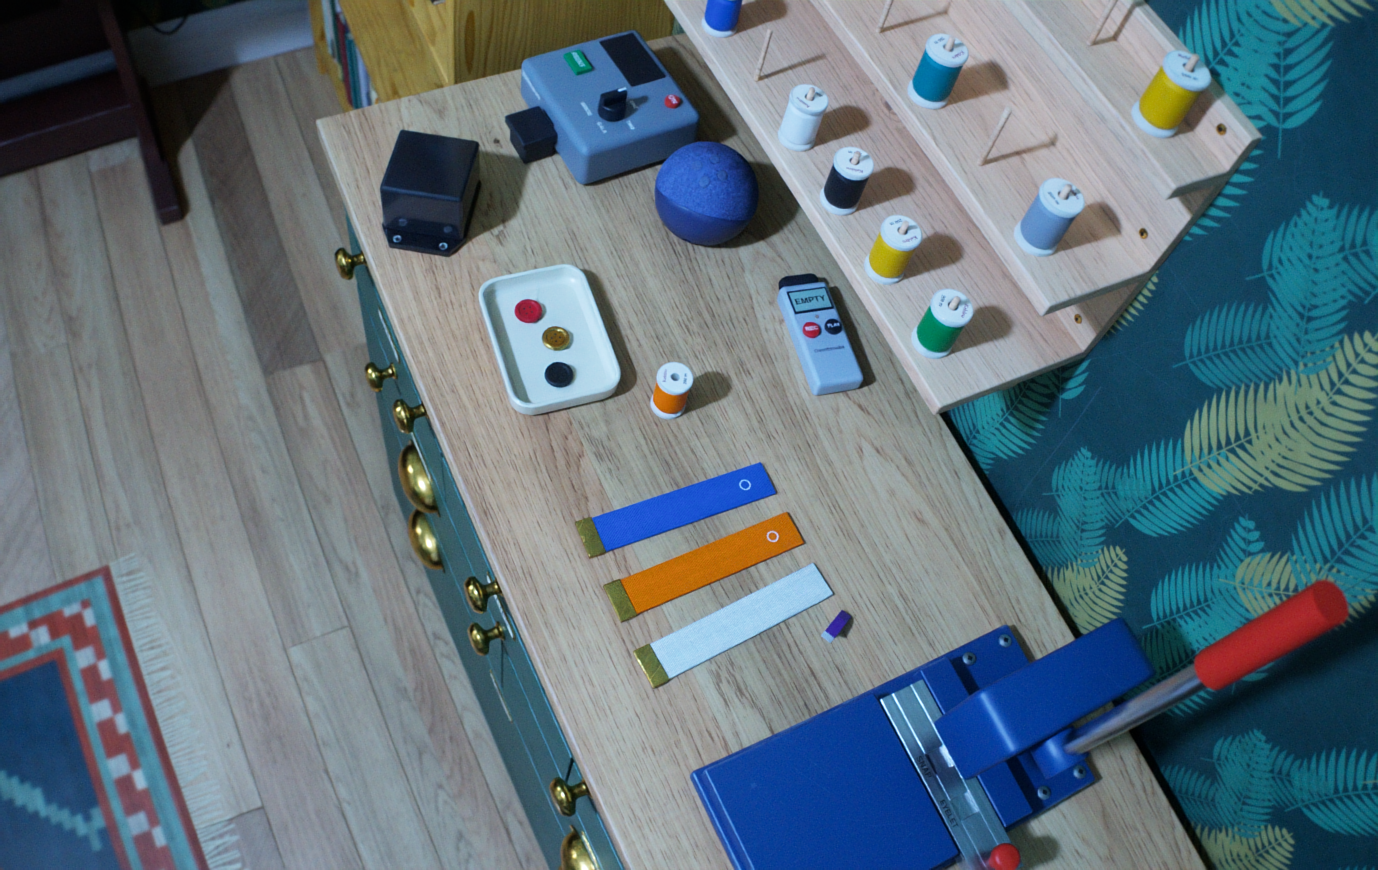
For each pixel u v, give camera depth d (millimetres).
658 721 843
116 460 1818
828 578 920
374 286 1135
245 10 2177
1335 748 702
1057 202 679
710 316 1029
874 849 784
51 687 1615
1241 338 682
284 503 1829
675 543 916
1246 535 731
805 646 889
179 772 1593
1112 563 881
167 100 2211
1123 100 651
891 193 866
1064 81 737
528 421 950
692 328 1020
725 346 1015
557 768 1053
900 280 824
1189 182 625
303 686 1690
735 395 992
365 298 1241
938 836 795
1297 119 585
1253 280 657
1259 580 731
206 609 1723
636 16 1255
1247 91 611
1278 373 662
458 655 1752
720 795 789
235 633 1712
